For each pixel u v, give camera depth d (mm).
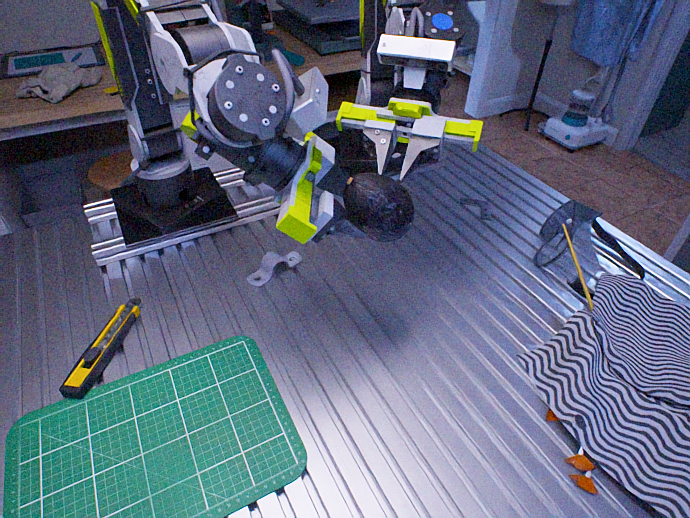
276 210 848
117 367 594
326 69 1799
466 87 3775
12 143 2057
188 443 516
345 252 779
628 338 633
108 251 731
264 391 569
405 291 708
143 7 422
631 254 784
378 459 508
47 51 1836
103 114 1581
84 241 788
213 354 610
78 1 1867
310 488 495
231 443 517
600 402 542
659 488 467
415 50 530
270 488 481
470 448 532
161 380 578
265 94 387
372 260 764
